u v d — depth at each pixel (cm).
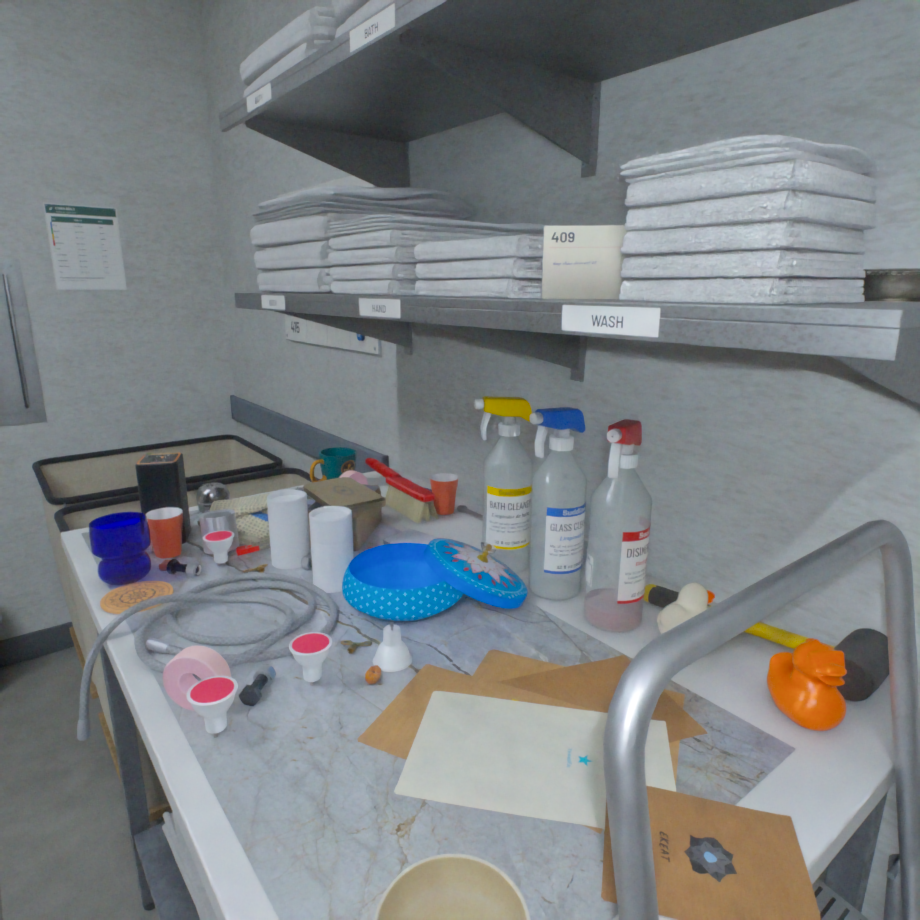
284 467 232.1
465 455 143.1
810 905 48.6
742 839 54.2
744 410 89.3
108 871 151.8
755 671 78.2
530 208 115.6
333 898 48.8
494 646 83.2
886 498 76.8
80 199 218.3
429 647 82.9
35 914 141.3
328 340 185.5
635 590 85.5
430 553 91.6
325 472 143.6
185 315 247.0
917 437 73.3
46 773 182.1
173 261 240.4
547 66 92.5
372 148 137.6
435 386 148.2
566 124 98.4
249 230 223.3
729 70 83.7
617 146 99.0
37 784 178.1
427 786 59.6
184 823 56.0
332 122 124.6
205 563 107.7
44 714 207.2
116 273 229.3
